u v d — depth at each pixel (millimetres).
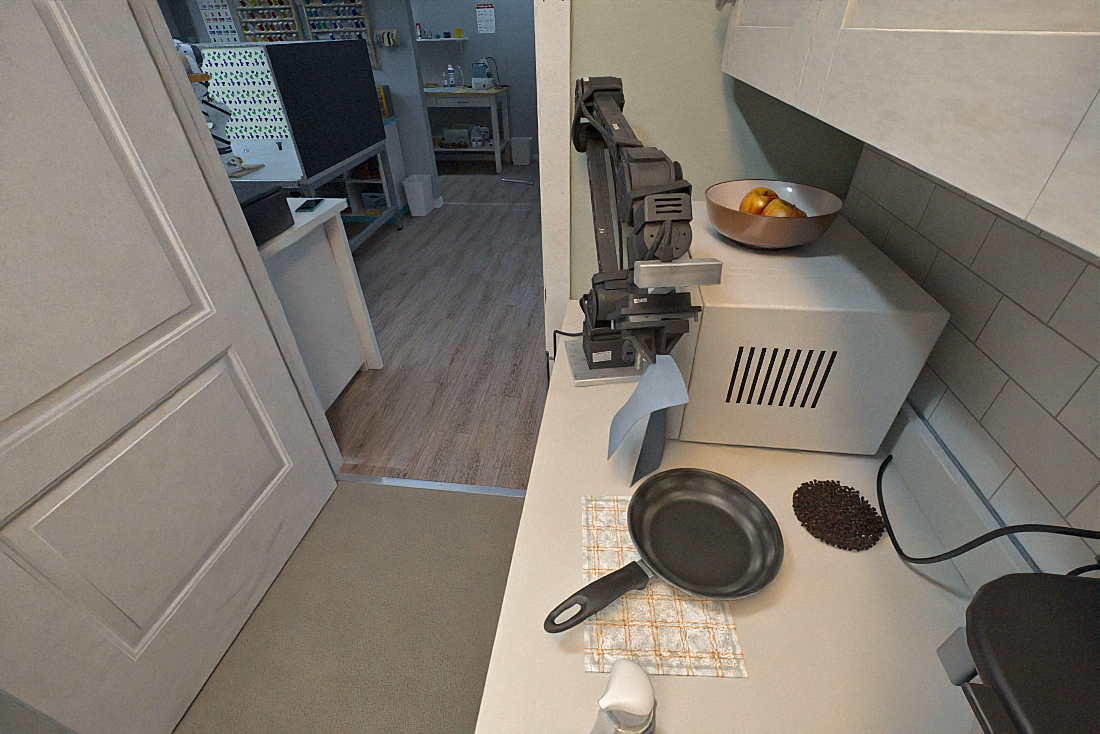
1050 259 539
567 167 1071
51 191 898
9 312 850
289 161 3328
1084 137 187
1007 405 585
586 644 555
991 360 614
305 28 4117
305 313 2021
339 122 3244
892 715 495
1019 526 449
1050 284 537
